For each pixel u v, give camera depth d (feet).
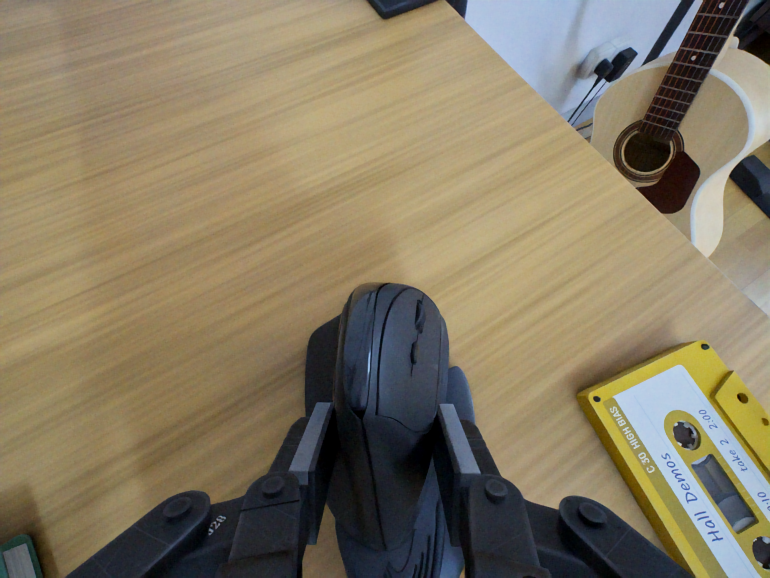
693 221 2.074
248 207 0.554
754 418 0.437
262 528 0.214
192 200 0.553
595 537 0.210
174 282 0.501
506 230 0.566
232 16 0.718
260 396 0.451
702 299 0.539
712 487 0.442
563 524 0.224
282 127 0.619
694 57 1.693
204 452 0.424
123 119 0.604
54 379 0.445
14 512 0.393
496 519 0.222
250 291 0.503
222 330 0.480
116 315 0.479
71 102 0.611
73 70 0.638
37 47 0.653
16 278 0.491
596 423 0.451
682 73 1.761
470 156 0.619
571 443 0.451
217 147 0.594
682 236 0.580
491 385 0.473
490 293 0.523
